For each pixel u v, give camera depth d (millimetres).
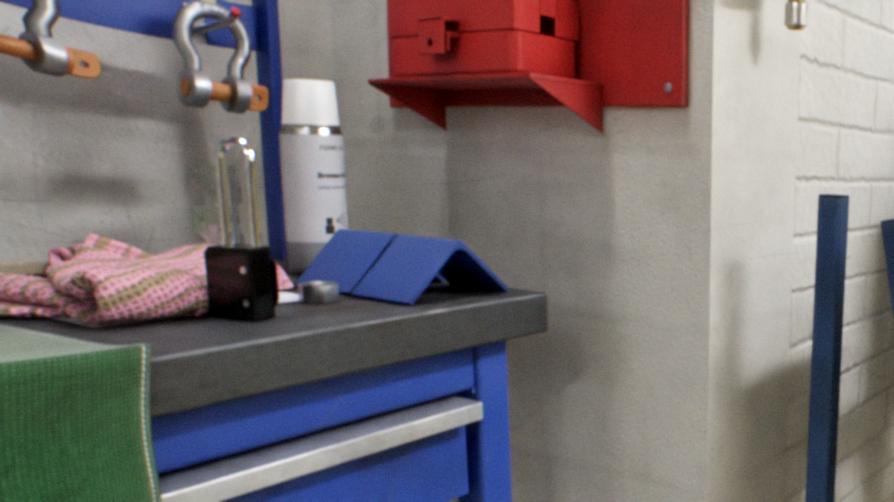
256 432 622
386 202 1177
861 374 1405
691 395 994
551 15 915
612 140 982
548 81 885
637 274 999
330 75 1185
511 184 1064
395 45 956
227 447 603
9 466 469
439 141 1109
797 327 1168
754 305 1052
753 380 1075
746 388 1061
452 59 919
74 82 929
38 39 760
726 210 966
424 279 747
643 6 918
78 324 611
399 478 747
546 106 1008
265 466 608
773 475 1161
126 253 805
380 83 974
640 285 1000
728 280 989
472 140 1082
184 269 668
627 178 982
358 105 1171
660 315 995
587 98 940
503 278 1099
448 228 1129
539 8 899
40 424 475
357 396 699
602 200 1004
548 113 1018
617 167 985
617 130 976
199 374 551
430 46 900
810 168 1140
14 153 900
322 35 1164
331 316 679
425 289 828
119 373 501
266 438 630
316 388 664
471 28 899
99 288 589
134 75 970
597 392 1060
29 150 907
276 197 988
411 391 747
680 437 1013
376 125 1161
